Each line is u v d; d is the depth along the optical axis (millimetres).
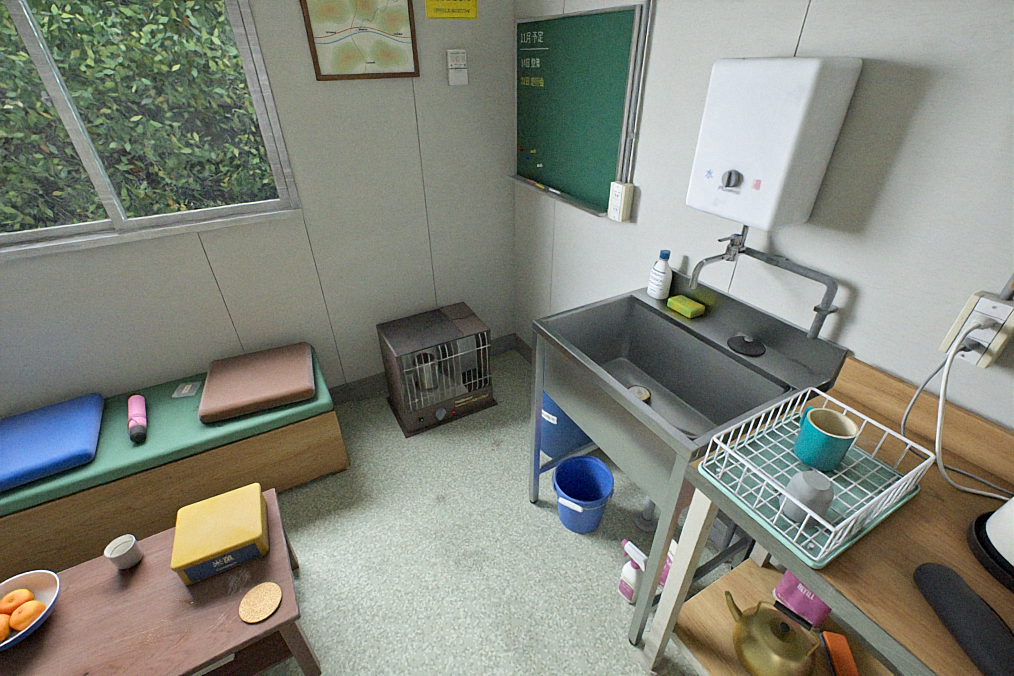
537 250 2218
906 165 888
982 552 709
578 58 1591
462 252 2285
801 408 980
